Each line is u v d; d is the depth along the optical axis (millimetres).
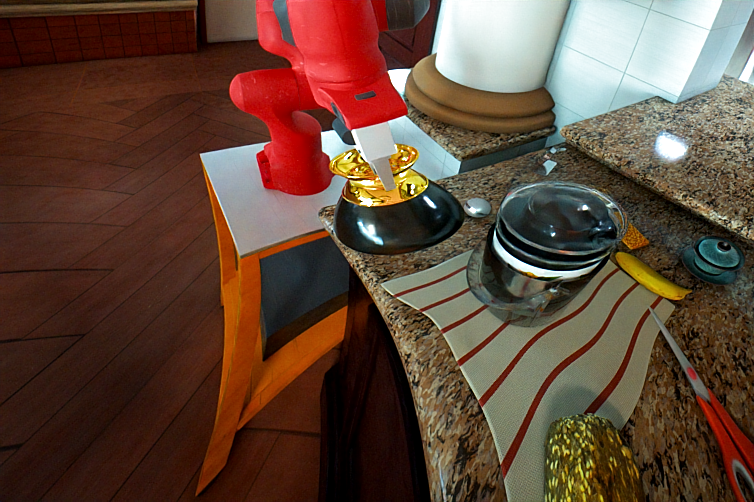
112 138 1737
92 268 1230
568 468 432
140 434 976
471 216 819
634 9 1034
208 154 946
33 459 969
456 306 580
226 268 1089
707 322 611
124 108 1961
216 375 1036
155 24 2512
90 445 973
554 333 558
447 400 474
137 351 1073
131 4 2330
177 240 1322
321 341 1004
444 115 1148
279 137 841
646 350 556
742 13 985
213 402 1004
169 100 2129
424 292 596
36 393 1033
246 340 798
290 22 432
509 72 1165
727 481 479
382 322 701
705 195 619
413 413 604
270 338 941
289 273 1083
